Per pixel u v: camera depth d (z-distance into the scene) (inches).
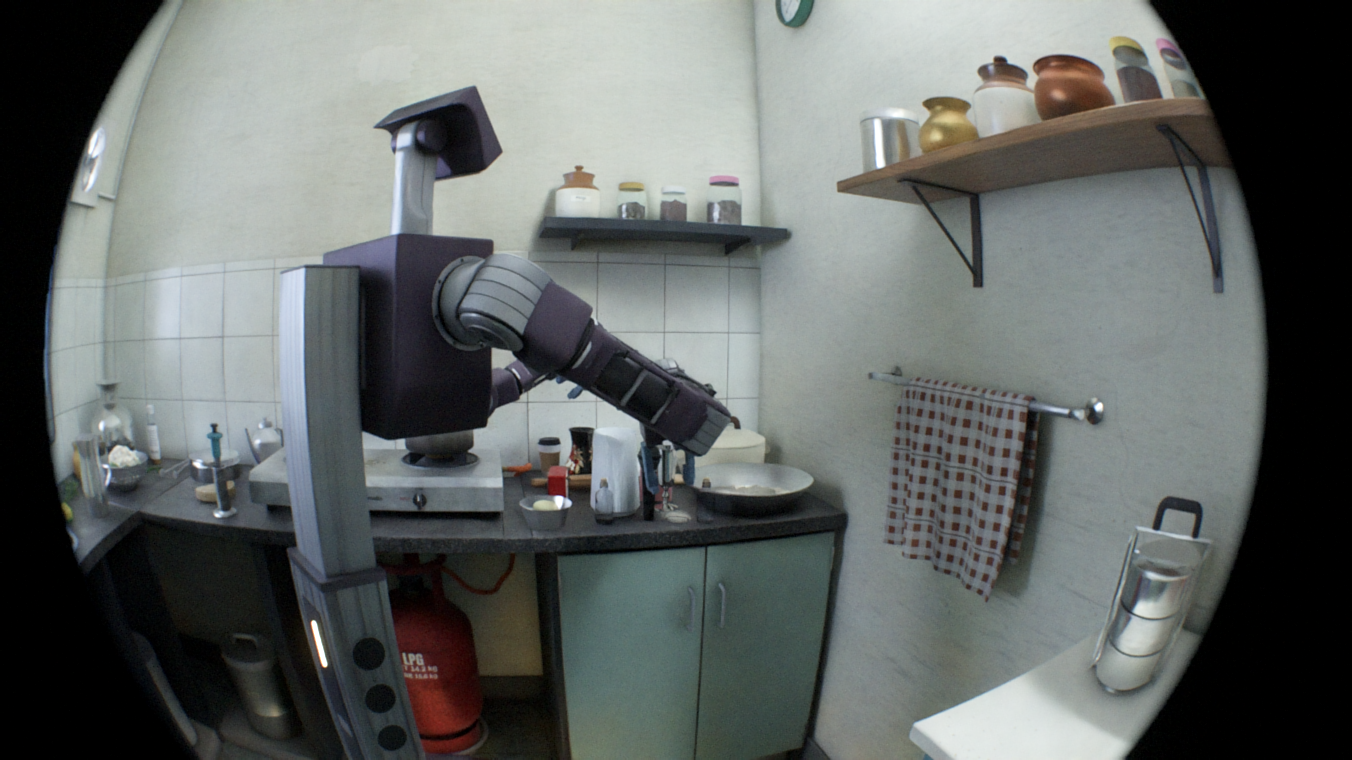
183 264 61.02
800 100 66.19
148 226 58.47
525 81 70.54
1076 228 30.63
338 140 65.55
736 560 56.38
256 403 65.27
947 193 41.14
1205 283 19.90
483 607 74.22
